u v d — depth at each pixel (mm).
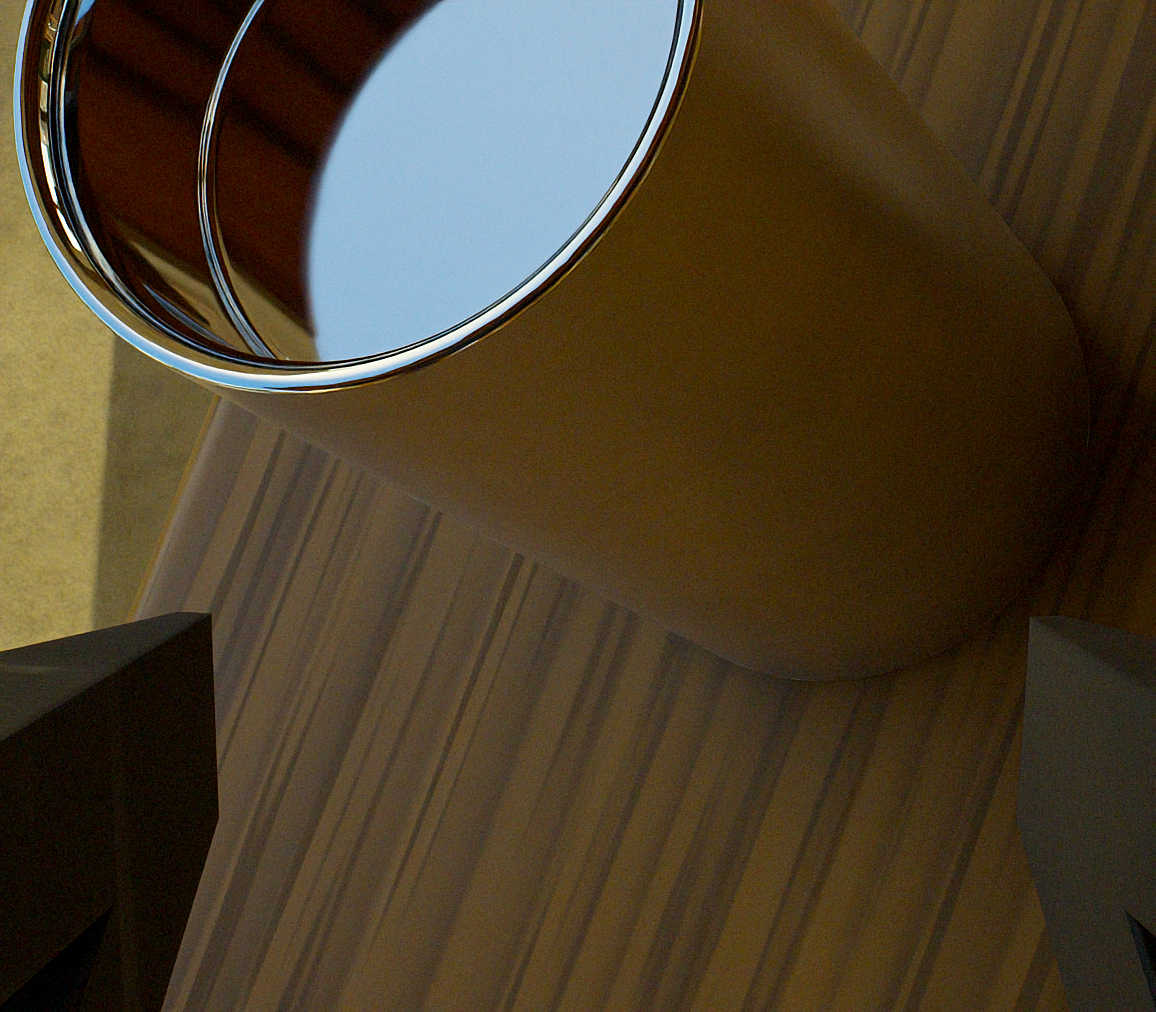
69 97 185
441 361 166
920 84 274
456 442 179
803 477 205
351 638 278
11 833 97
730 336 183
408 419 173
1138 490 253
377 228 194
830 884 252
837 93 190
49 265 1246
